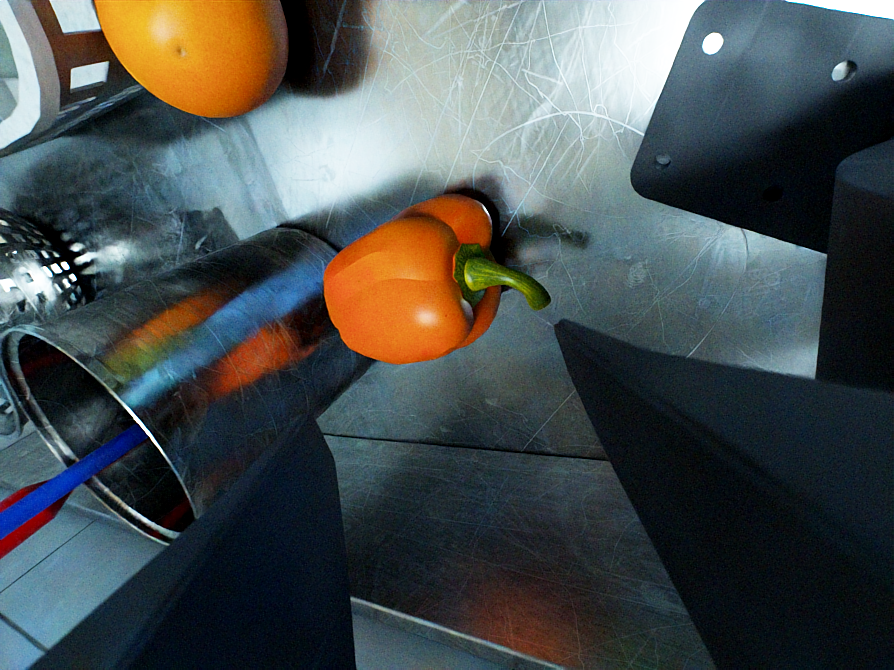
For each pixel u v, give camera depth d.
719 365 0.052
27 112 0.207
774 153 0.169
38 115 0.206
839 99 0.154
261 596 0.061
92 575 0.353
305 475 0.082
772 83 0.160
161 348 0.203
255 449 0.231
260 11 0.201
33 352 0.234
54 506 0.243
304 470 0.082
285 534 0.071
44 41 0.192
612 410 0.067
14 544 0.231
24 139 0.229
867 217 0.073
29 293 0.404
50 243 0.455
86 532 0.408
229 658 0.053
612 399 0.065
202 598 0.052
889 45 0.144
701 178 0.182
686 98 0.173
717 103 0.169
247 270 0.254
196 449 0.201
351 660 0.076
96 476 0.265
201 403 0.205
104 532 0.400
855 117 0.155
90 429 0.270
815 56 0.152
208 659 0.050
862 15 0.143
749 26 0.156
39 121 0.211
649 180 0.191
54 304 0.425
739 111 0.167
